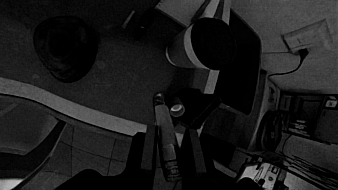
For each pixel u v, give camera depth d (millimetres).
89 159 1040
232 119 1110
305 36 418
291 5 364
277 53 625
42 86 170
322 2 355
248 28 439
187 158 80
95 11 192
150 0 227
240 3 441
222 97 590
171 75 258
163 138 94
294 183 857
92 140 1046
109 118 227
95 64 208
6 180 201
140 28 217
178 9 241
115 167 1135
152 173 65
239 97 516
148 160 68
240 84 526
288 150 941
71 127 968
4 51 148
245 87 502
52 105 184
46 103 178
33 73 161
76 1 173
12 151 780
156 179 1299
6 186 202
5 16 148
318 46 446
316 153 820
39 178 852
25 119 611
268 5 382
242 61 540
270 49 650
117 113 229
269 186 790
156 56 244
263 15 433
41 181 859
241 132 995
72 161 972
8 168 211
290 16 392
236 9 499
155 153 73
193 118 175
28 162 231
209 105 182
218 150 1568
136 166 69
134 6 218
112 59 217
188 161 77
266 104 913
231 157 1590
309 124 757
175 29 252
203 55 159
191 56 177
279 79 939
